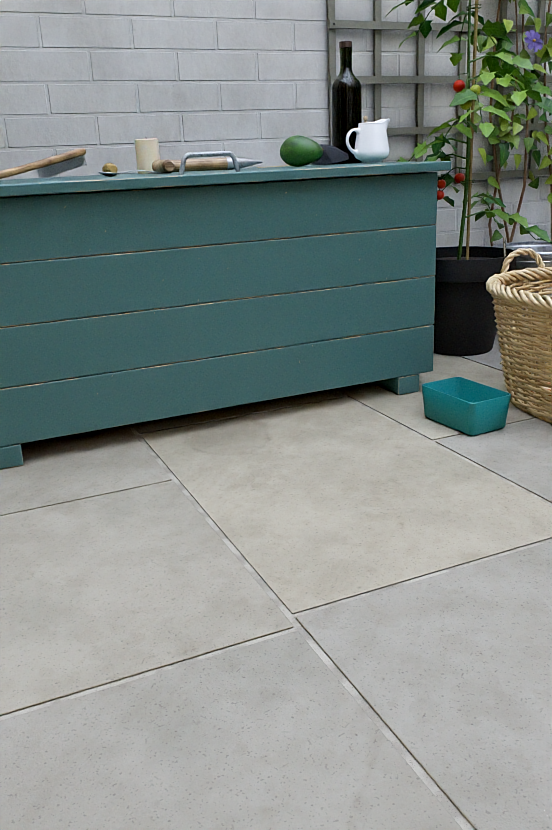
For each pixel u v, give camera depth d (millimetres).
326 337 1731
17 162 1912
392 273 1756
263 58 2090
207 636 960
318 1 2109
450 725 795
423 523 1225
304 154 1774
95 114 1955
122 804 716
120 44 1933
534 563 1094
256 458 1516
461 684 855
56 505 1353
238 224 1572
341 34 2161
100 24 1902
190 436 1650
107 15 1903
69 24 1874
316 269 1673
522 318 1589
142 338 1556
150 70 1980
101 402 1558
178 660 918
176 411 1631
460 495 1318
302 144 1770
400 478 1396
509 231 2591
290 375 1720
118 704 847
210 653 933
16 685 885
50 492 1400
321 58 2157
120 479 1444
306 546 1170
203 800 716
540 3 2379
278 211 1600
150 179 1446
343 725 802
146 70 1976
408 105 2307
